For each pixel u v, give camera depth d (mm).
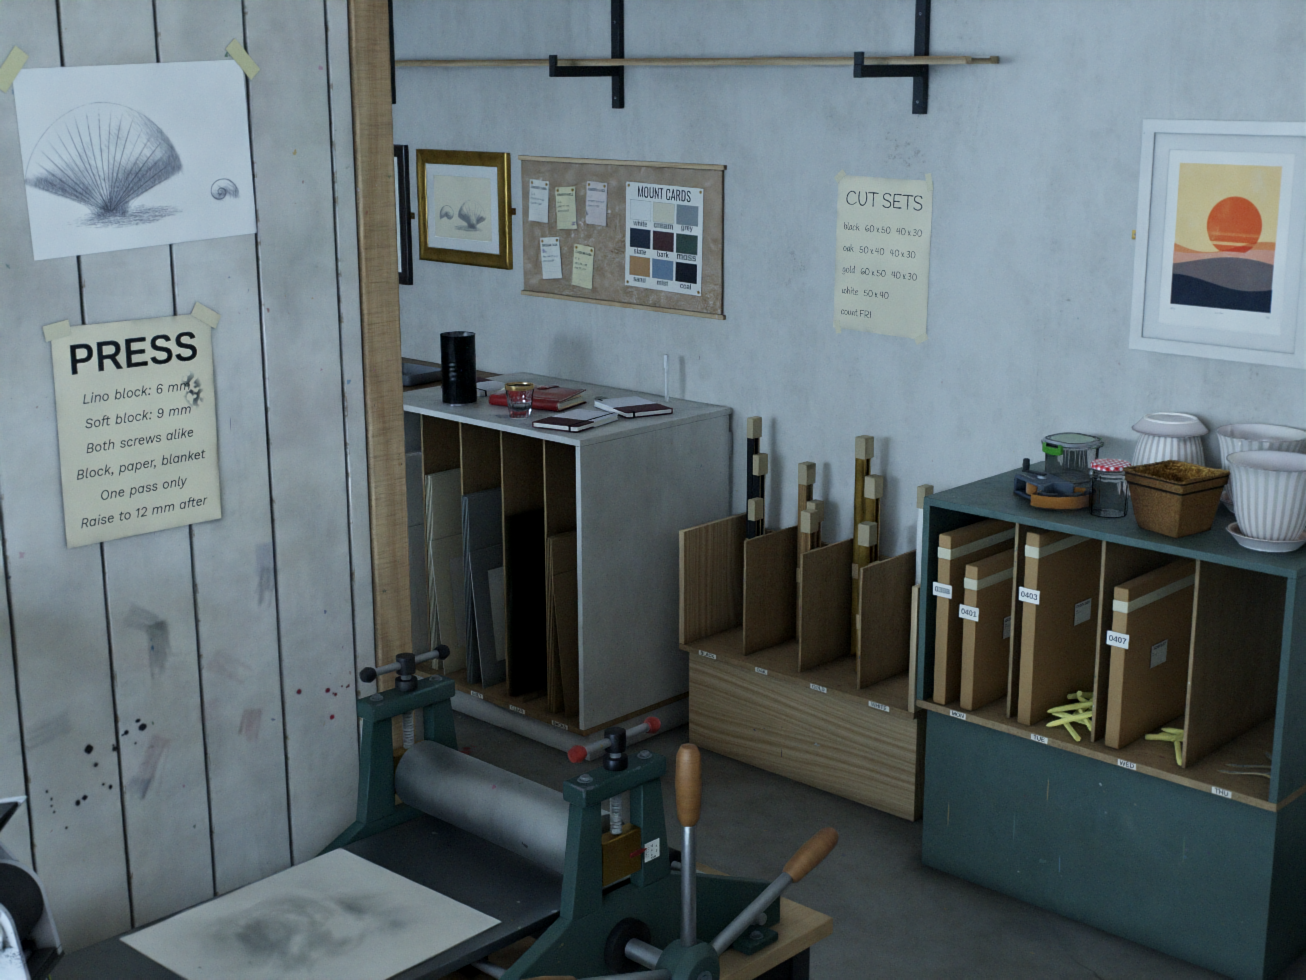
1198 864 3613
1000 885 3977
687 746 1962
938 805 4061
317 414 2284
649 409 4806
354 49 2228
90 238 2011
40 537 2027
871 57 4171
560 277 5304
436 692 2336
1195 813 3597
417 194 5699
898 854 4176
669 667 4907
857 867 4110
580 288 5257
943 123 4284
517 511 4865
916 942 3758
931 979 3606
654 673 4865
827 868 4105
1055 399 4201
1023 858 3919
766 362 4814
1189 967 3649
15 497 1996
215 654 2229
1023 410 4268
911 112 4343
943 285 4366
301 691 2338
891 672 4508
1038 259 4166
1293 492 3391
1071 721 3824
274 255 2196
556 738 4825
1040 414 4237
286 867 2368
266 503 2248
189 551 2176
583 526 4564
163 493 2132
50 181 1965
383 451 2366
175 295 2107
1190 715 3585
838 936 3785
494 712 4997
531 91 5272
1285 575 3339
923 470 4508
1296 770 3481
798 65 4560
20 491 2000
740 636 4833
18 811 2063
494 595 5027
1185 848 3628
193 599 2194
